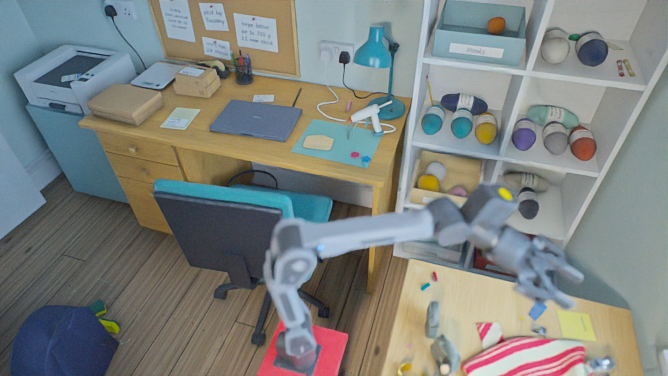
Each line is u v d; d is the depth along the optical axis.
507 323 1.096
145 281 2.097
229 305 1.993
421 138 1.658
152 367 1.786
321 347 1.038
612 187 1.472
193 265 1.550
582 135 1.526
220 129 1.707
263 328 1.906
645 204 1.216
